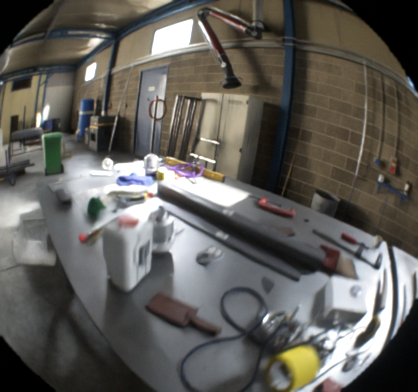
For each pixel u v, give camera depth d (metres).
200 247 0.737
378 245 0.757
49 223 0.703
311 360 0.223
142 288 0.518
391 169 1.743
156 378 0.271
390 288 0.458
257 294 0.529
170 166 1.687
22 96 7.319
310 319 0.431
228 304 0.500
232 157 3.087
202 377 0.287
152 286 0.532
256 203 1.175
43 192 0.954
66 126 10.754
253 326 0.428
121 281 0.476
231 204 1.120
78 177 1.226
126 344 0.340
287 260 0.698
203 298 0.515
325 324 0.402
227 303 0.503
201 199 0.984
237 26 2.489
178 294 0.519
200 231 0.838
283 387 0.219
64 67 8.753
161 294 0.501
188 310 0.456
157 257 0.655
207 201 0.970
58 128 9.657
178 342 0.373
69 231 0.690
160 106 4.776
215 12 2.619
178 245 0.733
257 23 2.232
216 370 0.306
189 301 0.499
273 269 0.648
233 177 3.152
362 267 0.631
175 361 0.322
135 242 0.469
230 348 0.365
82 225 0.746
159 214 0.634
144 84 5.047
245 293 0.542
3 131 7.090
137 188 1.177
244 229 0.818
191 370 0.303
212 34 2.857
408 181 1.535
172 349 0.352
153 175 1.398
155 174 1.411
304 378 0.195
